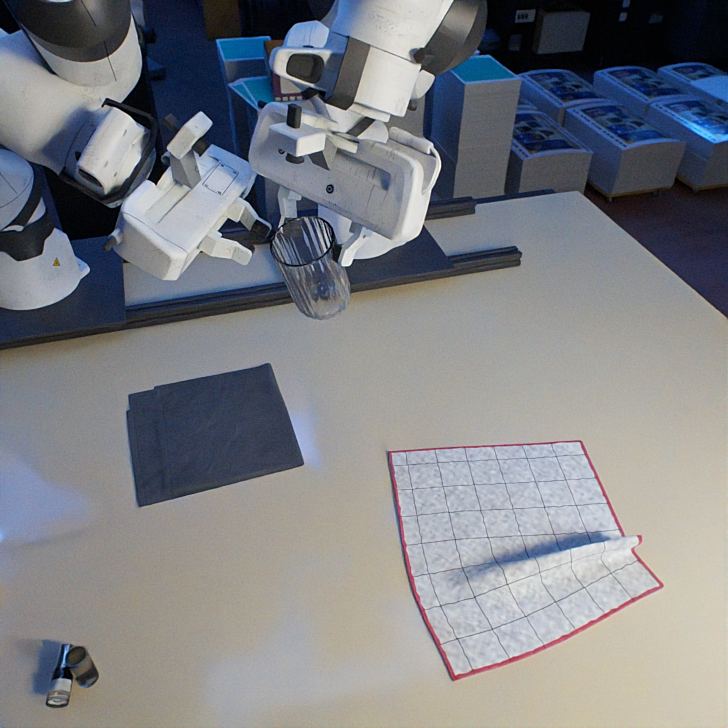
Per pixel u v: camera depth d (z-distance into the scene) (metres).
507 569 0.777
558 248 1.365
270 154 0.668
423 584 0.784
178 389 1.030
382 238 1.257
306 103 2.322
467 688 0.697
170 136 3.580
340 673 0.707
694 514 0.868
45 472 0.906
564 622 0.751
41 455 0.929
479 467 0.920
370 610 0.761
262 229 0.707
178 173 0.654
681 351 1.120
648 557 0.819
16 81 0.623
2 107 0.623
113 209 2.490
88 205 2.454
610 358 1.104
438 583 0.785
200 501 0.873
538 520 0.854
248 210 0.713
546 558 0.781
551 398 1.029
